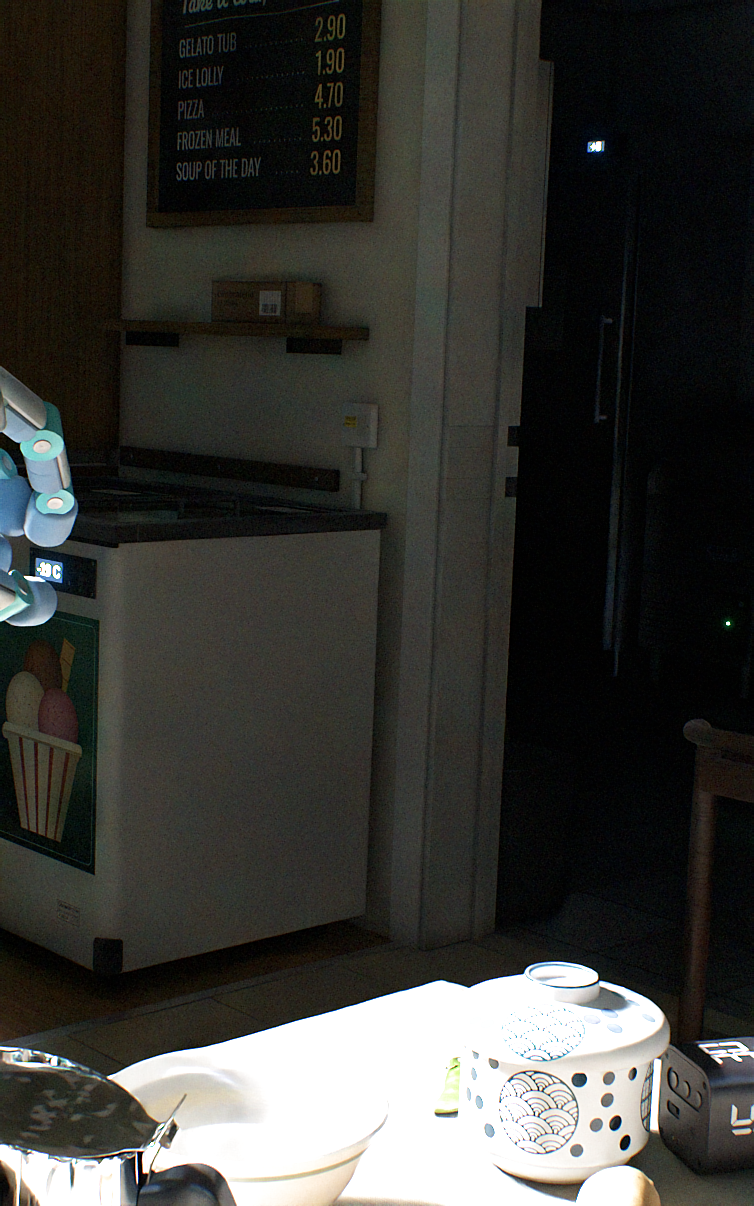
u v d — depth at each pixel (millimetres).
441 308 3581
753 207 7094
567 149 6837
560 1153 992
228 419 4094
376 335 3734
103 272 4303
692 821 2208
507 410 3692
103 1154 645
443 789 3730
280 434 3970
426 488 3645
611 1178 852
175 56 4117
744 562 6561
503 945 3812
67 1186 639
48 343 4229
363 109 3678
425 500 3649
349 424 3774
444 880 3768
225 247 4060
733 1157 1024
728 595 6618
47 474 654
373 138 3685
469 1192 999
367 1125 946
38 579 667
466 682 3734
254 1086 999
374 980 3575
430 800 3716
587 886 4256
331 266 3817
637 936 3909
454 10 3501
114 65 4249
